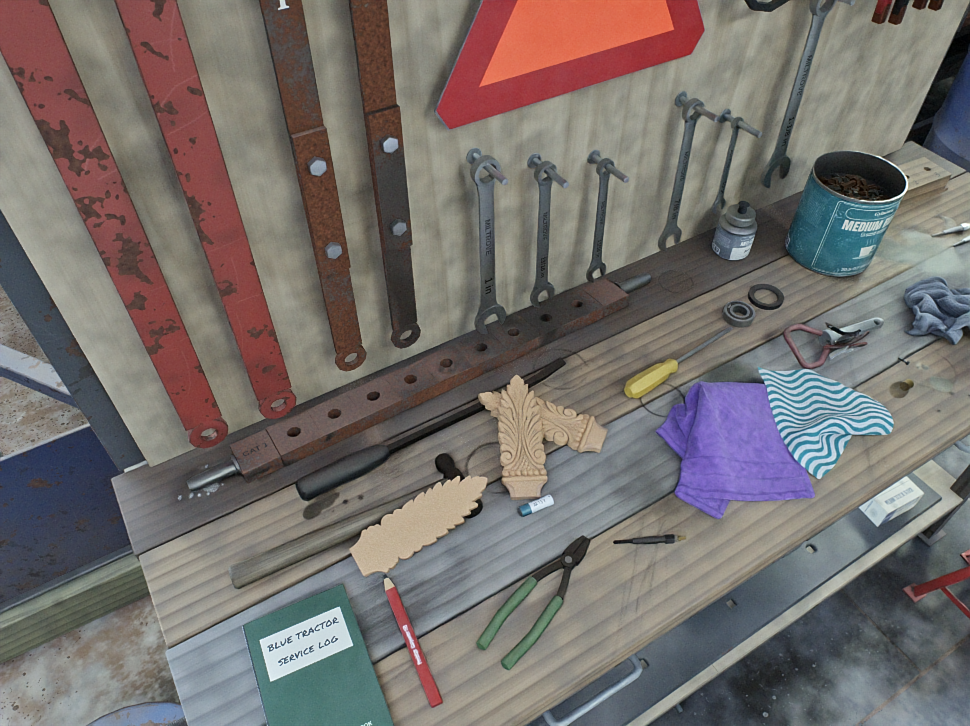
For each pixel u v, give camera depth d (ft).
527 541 3.247
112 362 3.011
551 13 2.944
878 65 4.515
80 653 5.866
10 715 5.555
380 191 2.988
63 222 2.546
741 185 4.572
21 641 5.757
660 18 3.258
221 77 2.512
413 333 3.691
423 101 2.990
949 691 5.669
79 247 2.632
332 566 3.168
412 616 3.020
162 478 3.467
